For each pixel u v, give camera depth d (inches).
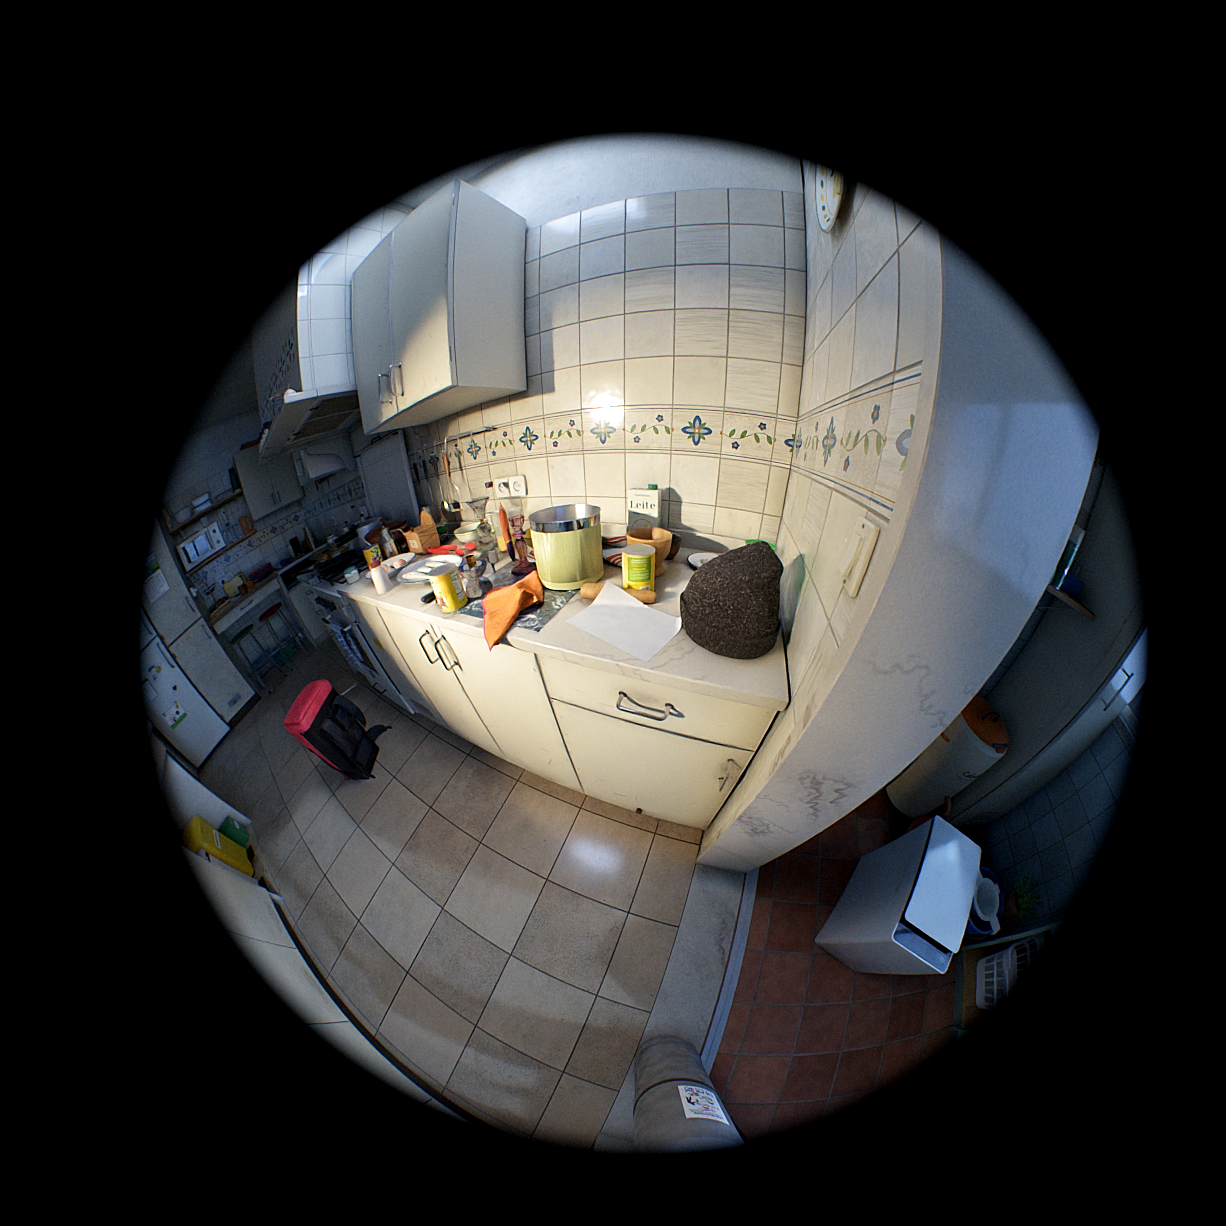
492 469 37.21
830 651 12.17
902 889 17.63
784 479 27.60
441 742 50.70
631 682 21.21
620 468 32.74
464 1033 12.52
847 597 11.04
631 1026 17.29
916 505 5.86
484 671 27.95
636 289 17.87
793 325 16.59
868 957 16.02
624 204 9.68
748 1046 13.62
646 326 20.82
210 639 28.11
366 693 58.82
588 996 20.47
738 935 26.91
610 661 19.44
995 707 27.55
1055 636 16.11
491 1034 13.55
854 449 10.27
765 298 15.49
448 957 21.10
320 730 30.55
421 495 43.94
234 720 37.38
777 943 25.16
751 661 19.43
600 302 19.53
